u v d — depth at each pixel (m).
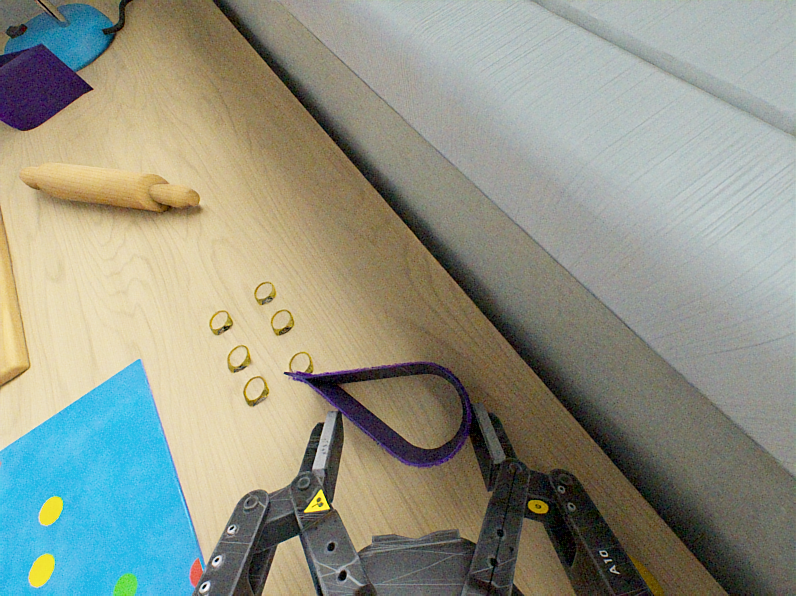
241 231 0.264
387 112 0.192
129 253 0.271
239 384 0.213
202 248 0.262
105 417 0.214
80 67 0.393
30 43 0.387
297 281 0.238
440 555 0.097
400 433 0.188
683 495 0.166
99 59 0.400
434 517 0.170
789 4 0.060
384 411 0.194
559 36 0.066
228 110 0.327
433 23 0.073
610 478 0.166
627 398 0.153
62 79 0.355
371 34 0.084
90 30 0.391
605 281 0.063
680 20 0.062
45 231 0.296
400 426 0.189
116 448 0.205
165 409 0.214
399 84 0.087
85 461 0.205
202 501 0.189
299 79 0.346
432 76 0.072
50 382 0.234
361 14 0.084
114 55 0.398
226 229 0.267
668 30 0.062
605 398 0.174
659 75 0.058
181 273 0.256
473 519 0.167
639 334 0.065
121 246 0.276
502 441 0.143
